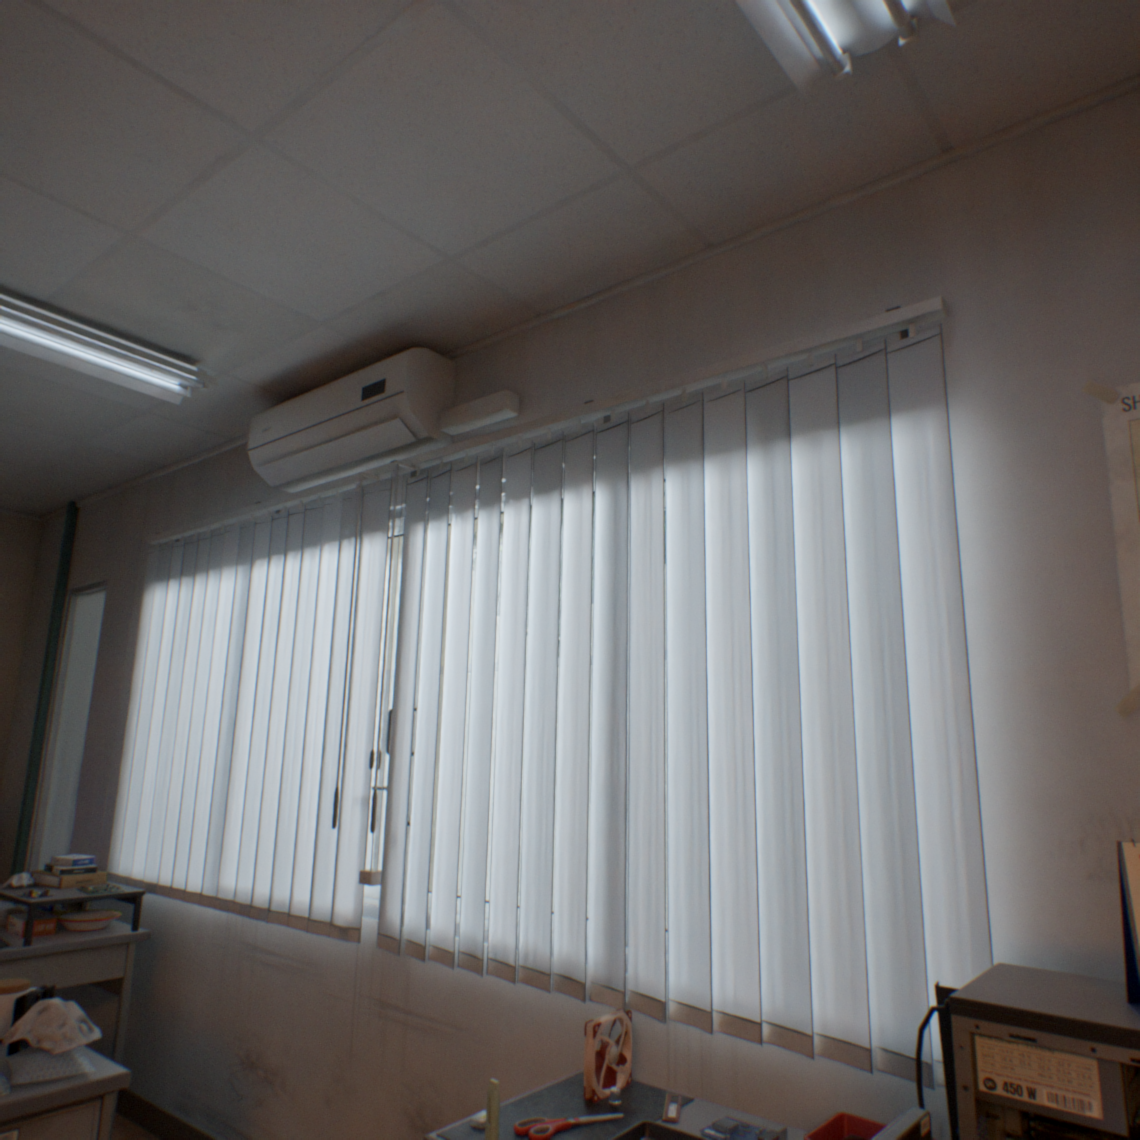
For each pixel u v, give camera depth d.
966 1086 0.853
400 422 2.743
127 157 1.983
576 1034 2.114
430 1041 2.414
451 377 2.865
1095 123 1.731
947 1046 1.035
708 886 1.873
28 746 4.633
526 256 2.339
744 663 1.922
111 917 3.140
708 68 1.690
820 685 1.811
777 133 1.860
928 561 1.717
